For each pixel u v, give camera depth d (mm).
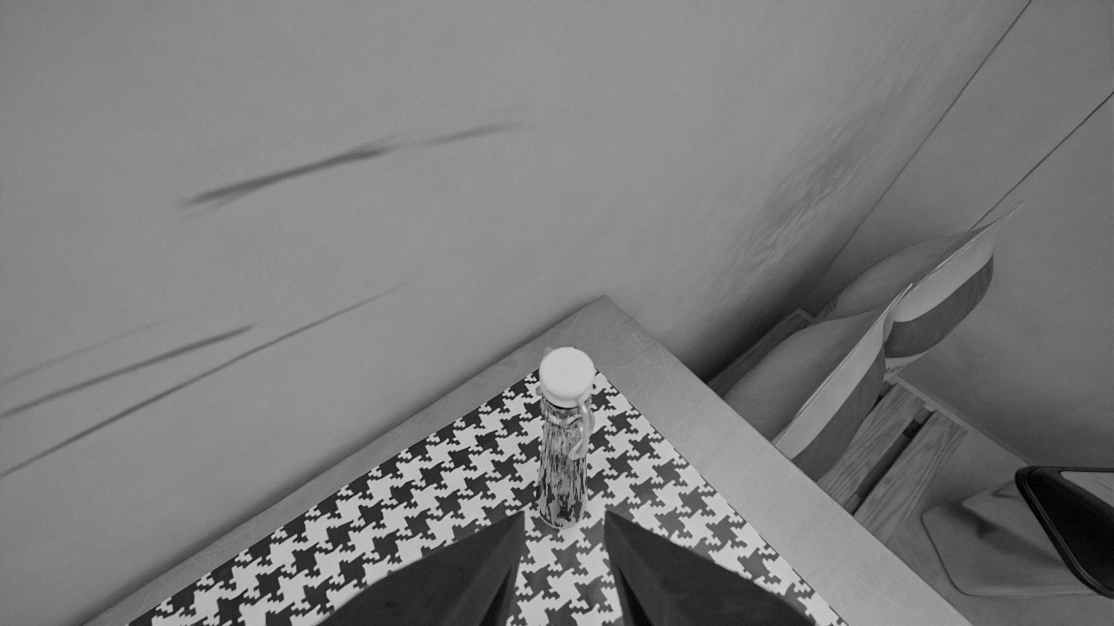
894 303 643
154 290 171
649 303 534
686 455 306
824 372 597
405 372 310
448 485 295
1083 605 923
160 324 180
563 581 258
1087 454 1006
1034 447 1090
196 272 176
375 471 301
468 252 270
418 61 177
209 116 146
